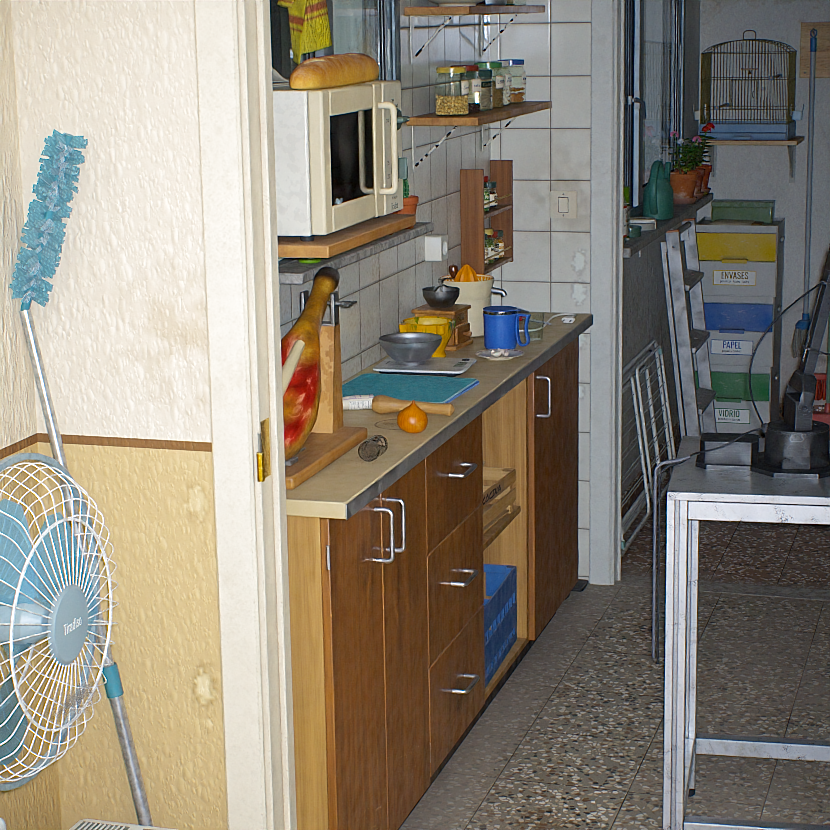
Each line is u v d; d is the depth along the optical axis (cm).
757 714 461.1
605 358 550.9
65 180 275.9
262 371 281.7
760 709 464.3
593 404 554.9
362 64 336.1
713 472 368.6
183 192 277.2
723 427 758.8
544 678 488.4
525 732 452.2
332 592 330.4
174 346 282.9
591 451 558.2
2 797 287.8
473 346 472.0
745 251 740.6
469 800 413.9
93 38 276.2
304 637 332.7
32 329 284.1
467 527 416.2
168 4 271.7
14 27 279.6
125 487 290.4
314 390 344.1
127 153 278.5
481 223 518.5
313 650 332.8
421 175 483.8
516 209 550.8
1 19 276.6
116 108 277.5
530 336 484.9
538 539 484.5
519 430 473.5
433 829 399.6
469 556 419.0
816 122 753.6
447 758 434.5
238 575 286.3
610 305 547.1
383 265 456.9
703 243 744.6
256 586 286.2
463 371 431.3
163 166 277.2
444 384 420.4
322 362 364.1
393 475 349.0
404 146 468.7
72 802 305.5
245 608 287.2
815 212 761.1
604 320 548.6
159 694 296.4
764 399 750.9
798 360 775.8
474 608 425.4
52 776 303.3
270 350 282.9
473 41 525.7
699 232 758.0
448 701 407.8
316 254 312.6
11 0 278.8
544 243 550.4
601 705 468.8
